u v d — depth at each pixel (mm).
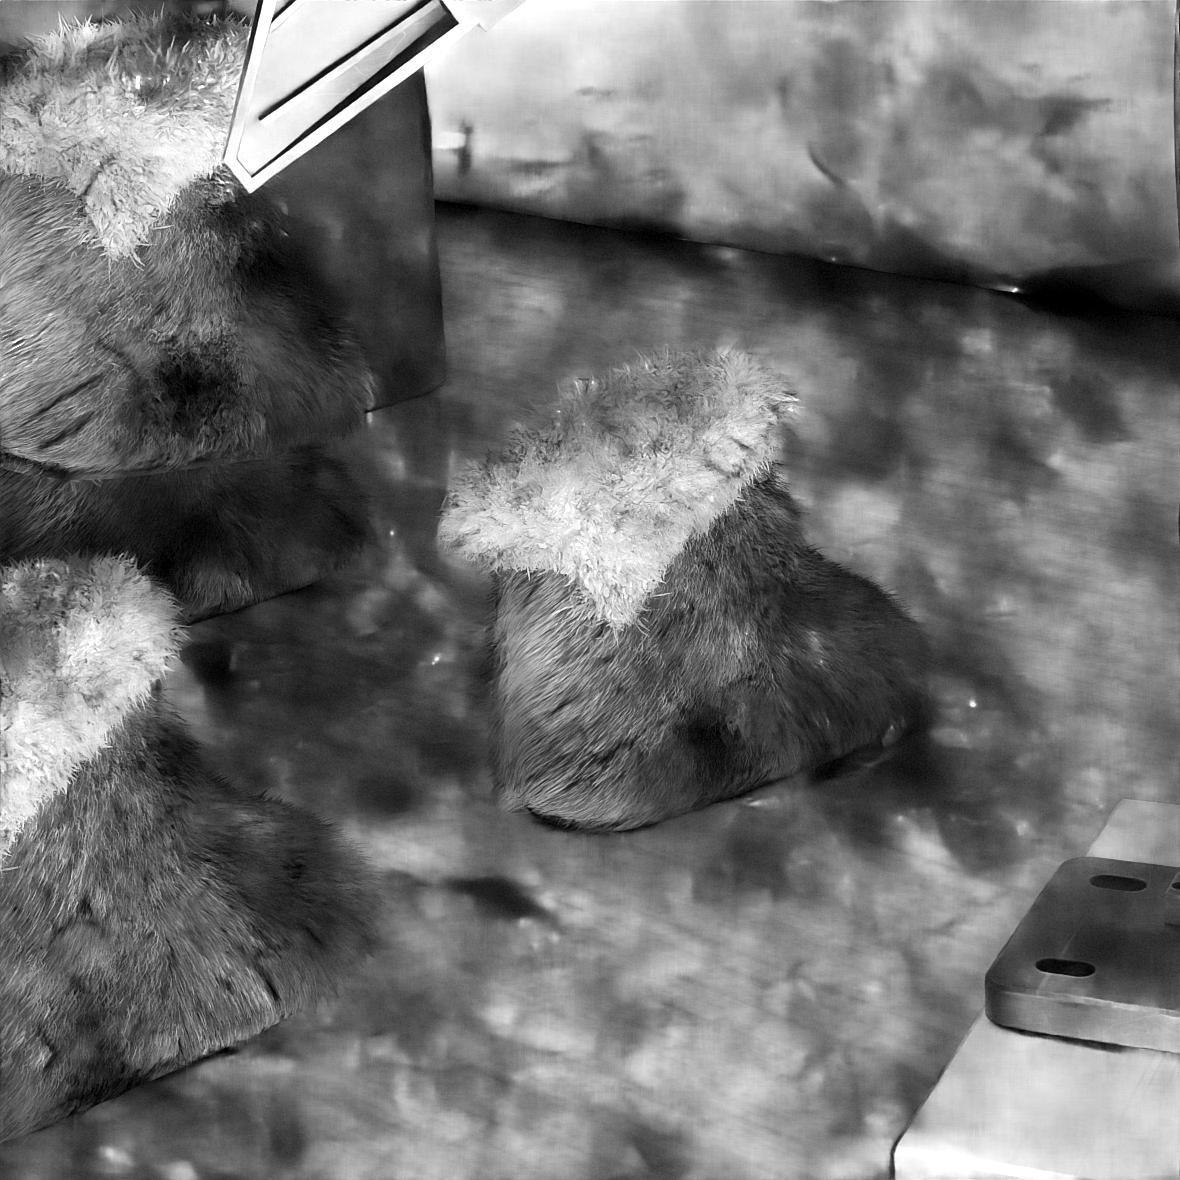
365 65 796
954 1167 639
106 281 801
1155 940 706
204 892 718
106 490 984
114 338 805
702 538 831
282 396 853
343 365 883
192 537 1005
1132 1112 652
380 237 1234
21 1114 693
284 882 743
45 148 769
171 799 709
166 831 709
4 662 680
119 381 803
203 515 1005
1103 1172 630
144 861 693
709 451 819
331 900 752
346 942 756
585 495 801
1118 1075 668
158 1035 711
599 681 821
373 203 1228
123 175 782
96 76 793
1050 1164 634
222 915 720
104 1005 702
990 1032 689
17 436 805
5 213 789
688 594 826
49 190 787
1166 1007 675
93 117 775
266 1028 728
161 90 792
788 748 859
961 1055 680
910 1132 650
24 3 1088
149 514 992
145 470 817
